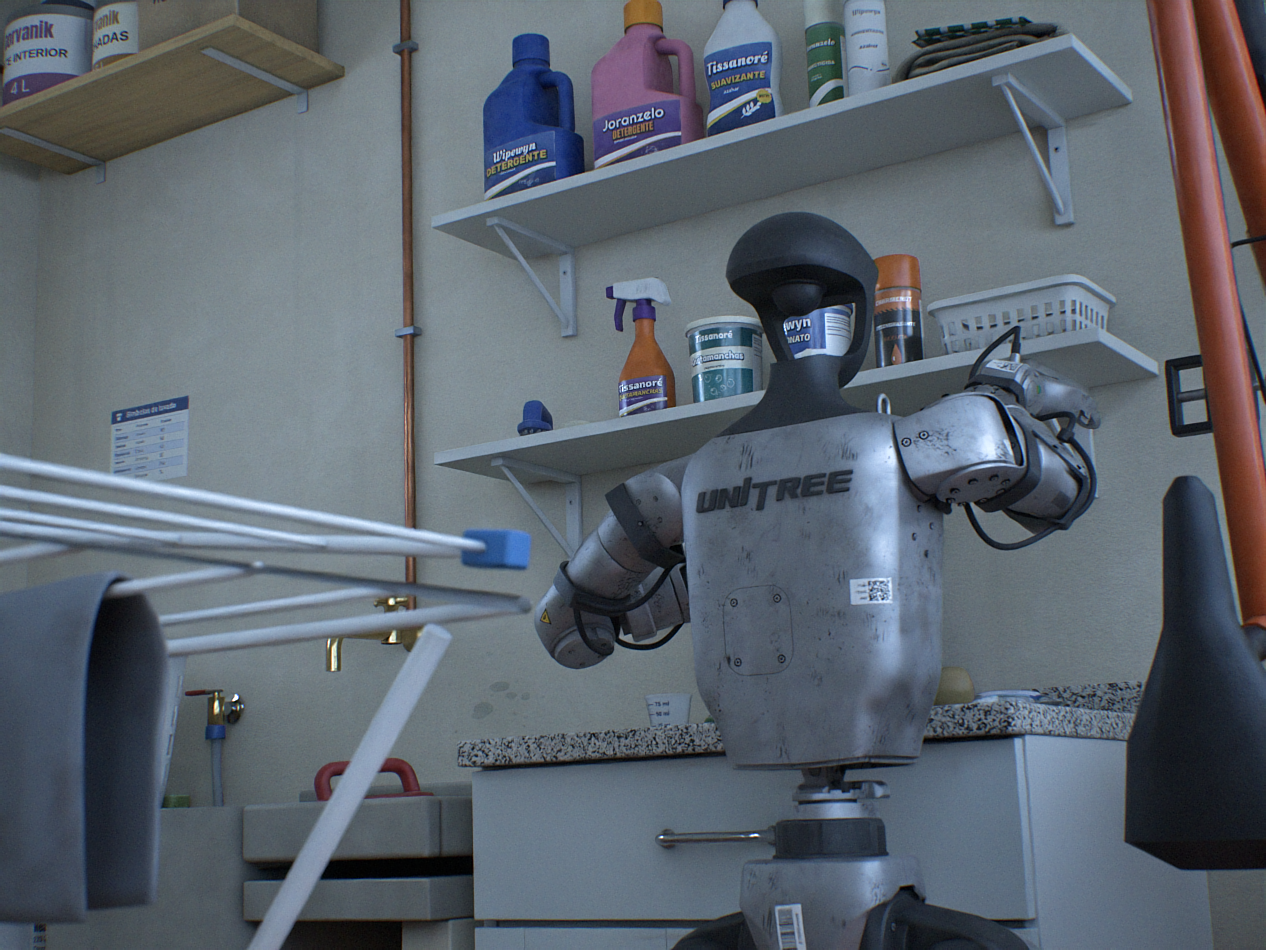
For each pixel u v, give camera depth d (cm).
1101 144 227.6
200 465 316.1
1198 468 214.5
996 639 226.1
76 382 339.4
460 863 252.3
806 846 143.4
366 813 207.7
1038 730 169.4
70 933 234.5
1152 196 222.7
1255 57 157.7
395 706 84.4
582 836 192.3
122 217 338.7
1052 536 223.8
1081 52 211.0
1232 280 139.1
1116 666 216.7
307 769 290.7
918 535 145.7
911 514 144.9
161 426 323.5
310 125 312.5
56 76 323.3
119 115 322.2
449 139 293.0
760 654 146.0
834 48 240.3
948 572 231.1
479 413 280.7
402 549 86.9
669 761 187.4
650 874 186.7
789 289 154.1
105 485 65.4
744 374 237.9
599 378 268.2
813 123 229.1
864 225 245.8
